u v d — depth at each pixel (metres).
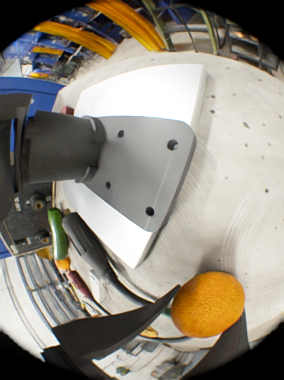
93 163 0.097
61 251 0.229
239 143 0.052
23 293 1.228
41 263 2.382
